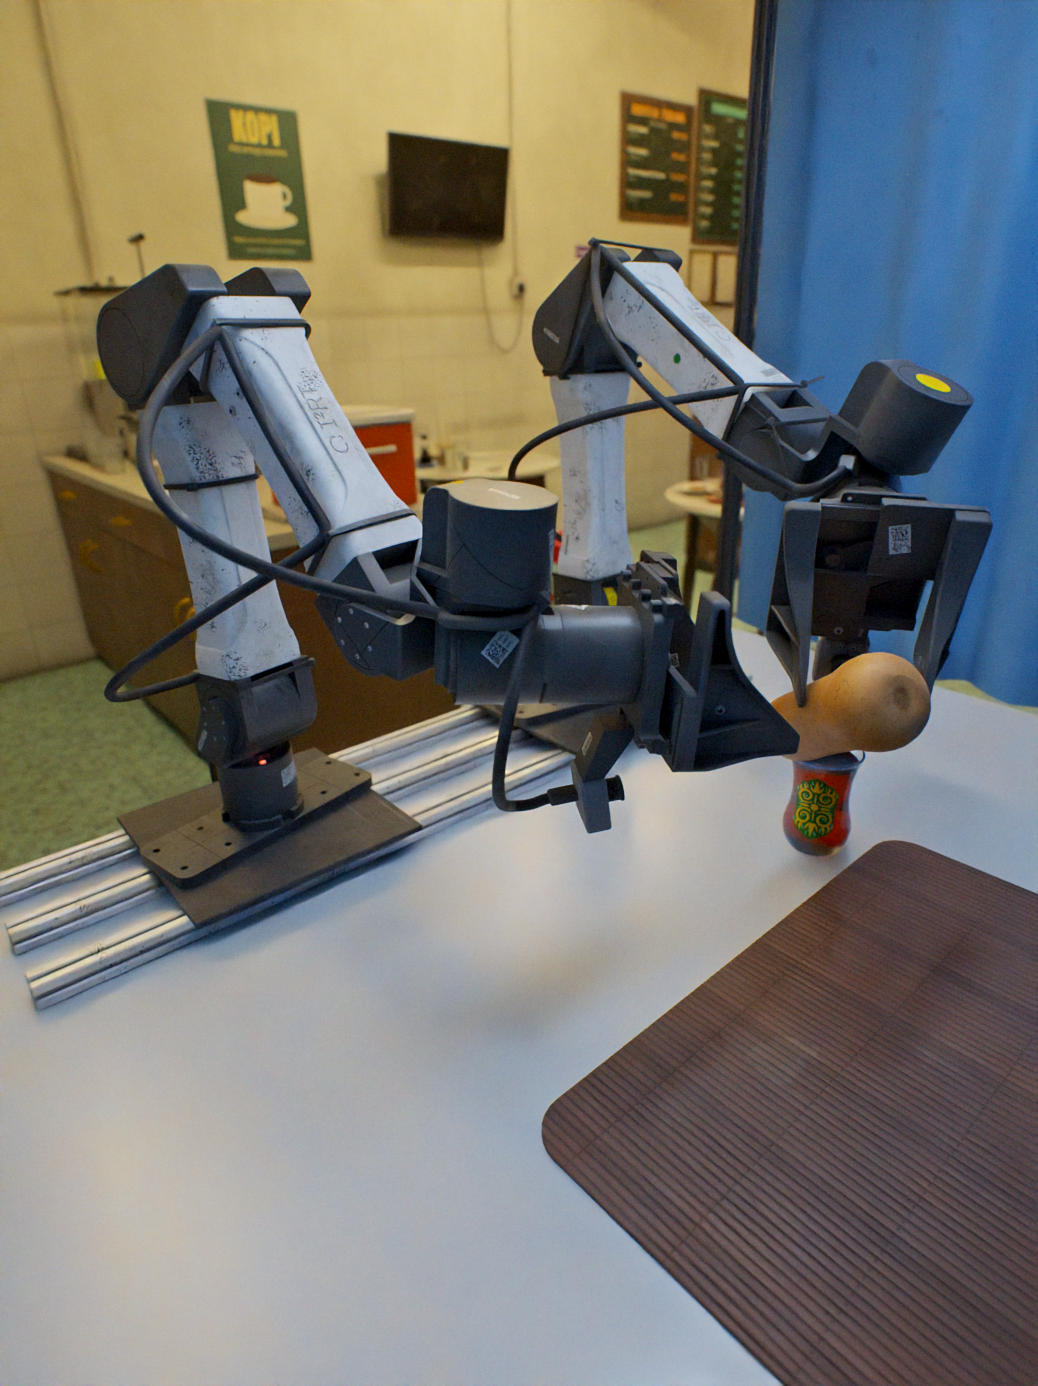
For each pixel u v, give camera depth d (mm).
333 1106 476
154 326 499
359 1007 546
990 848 687
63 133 3128
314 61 3608
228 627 601
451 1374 350
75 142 3160
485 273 4463
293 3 3488
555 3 4249
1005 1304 365
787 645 552
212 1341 364
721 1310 367
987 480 913
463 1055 507
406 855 706
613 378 774
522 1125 460
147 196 3363
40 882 671
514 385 4798
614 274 690
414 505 2101
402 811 722
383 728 2198
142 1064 508
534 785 801
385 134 3899
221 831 682
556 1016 534
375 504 496
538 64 4291
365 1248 400
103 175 3247
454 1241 402
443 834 734
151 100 3273
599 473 797
